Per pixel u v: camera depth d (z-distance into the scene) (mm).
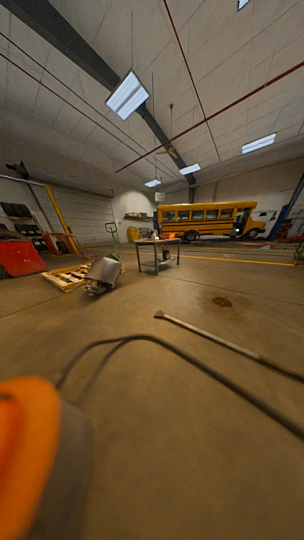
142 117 4835
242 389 486
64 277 1776
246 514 282
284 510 284
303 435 374
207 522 276
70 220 6760
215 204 6190
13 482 177
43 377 580
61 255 4688
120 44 3101
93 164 7055
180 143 6511
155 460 354
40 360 662
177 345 715
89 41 3009
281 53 3402
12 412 227
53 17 2532
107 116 5042
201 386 520
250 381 529
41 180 5310
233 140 6316
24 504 166
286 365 585
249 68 3698
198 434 397
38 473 188
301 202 7373
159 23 2844
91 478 332
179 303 1141
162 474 333
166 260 2269
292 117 5140
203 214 6423
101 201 7844
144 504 297
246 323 860
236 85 4093
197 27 2952
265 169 7601
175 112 4956
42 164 5463
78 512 264
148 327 863
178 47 3258
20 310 1143
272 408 432
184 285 1527
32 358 675
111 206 8460
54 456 225
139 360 639
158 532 269
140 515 286
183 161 7904
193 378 549
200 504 294
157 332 816
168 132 5858
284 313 944
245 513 283
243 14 2823
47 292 1502
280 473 327
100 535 268
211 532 267
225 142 6435
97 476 335
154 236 2096
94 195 7400
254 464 342
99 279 1228
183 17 2793
